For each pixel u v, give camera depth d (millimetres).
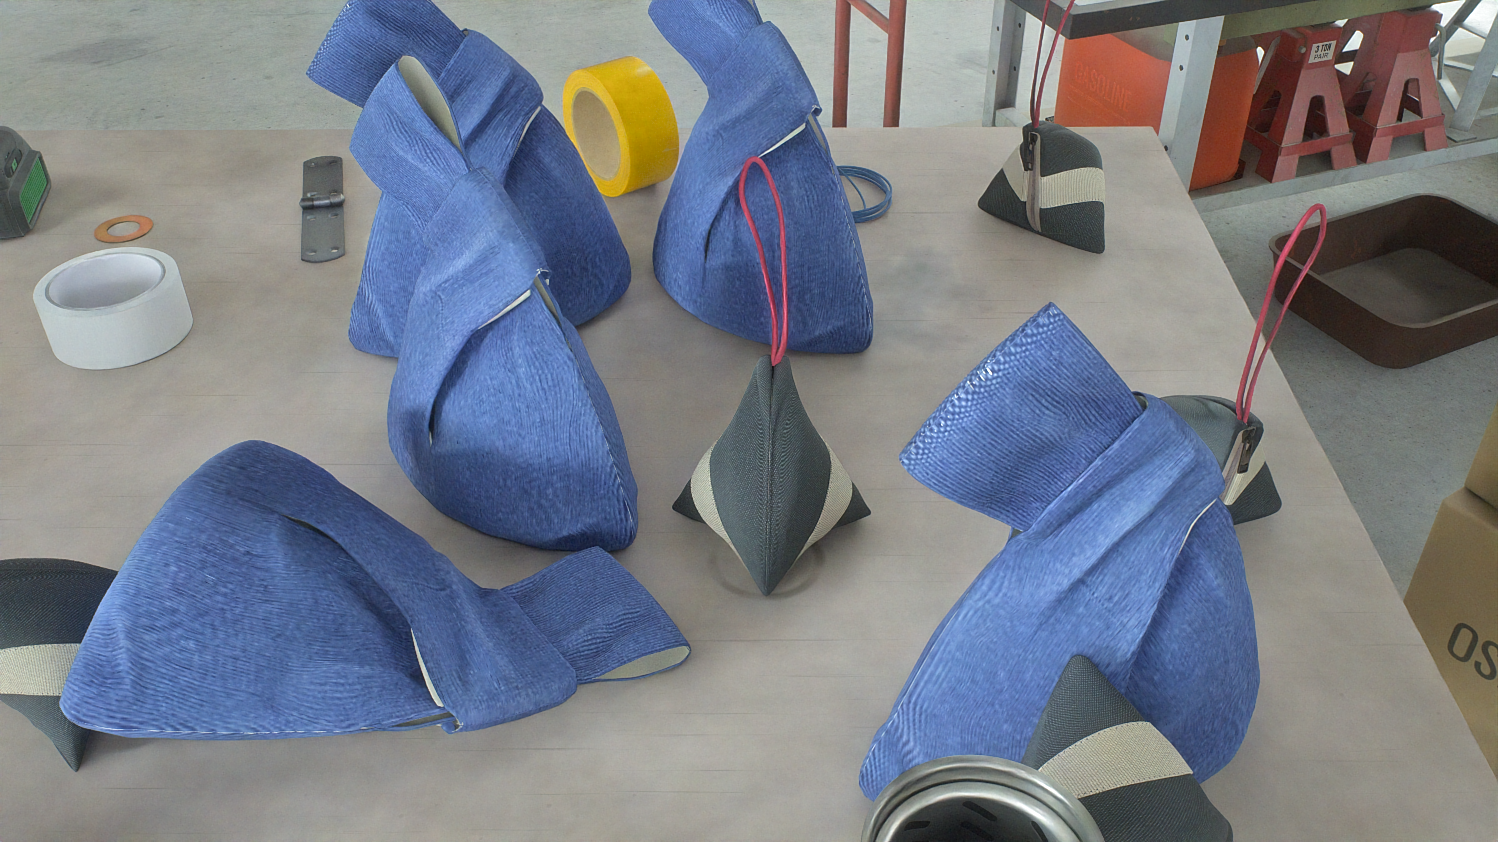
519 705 695
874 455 911
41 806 688
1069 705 598
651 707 737
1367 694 742
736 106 961
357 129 790
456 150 751
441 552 837
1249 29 2226
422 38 902
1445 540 1606
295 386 979
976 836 545
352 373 991
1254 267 2662
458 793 693
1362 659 762
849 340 993
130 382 984
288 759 711
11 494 884
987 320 1042
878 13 2064
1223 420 771
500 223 749
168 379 987
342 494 747
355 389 975
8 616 679
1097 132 1305
